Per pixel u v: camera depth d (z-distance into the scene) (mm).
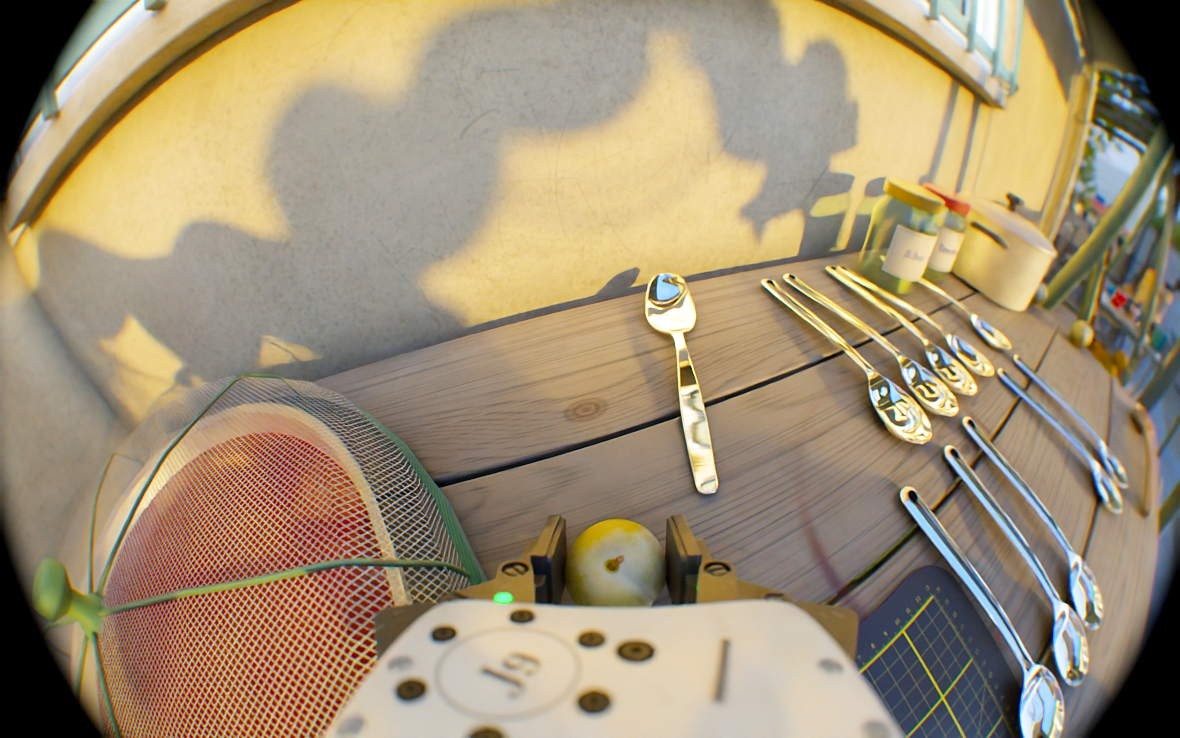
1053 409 174
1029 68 234
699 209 319
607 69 212
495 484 196
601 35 193
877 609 117
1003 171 438
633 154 265
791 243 384
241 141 145
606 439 224
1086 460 122
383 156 203
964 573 108
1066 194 610
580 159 256
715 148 280
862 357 252
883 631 108
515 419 231
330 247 228
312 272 233
